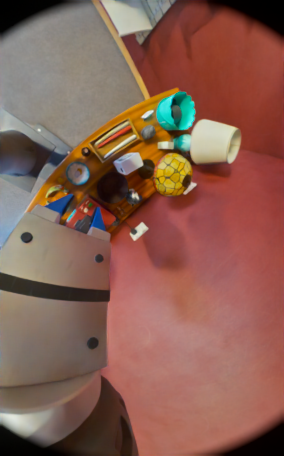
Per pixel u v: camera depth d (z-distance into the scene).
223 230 0.383
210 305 0.281
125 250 0.607
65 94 0.417
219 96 0.332
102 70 0.386
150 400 0.150
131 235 0.630
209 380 0.138
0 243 0.754
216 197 0.470
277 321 0.136
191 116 0.357
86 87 0.447
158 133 0.447
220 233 0.385
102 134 0.338
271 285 0.197
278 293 0.173
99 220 0.098
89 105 0.566
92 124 0.694
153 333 0.315
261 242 0.274
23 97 0.273
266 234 0.272
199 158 0.393
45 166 0.702
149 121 0.385
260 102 0.203
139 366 0.252
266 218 0.291
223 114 0.415
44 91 0.326
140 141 0.440
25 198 0.745
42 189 0.348
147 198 0.712
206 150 0.333
